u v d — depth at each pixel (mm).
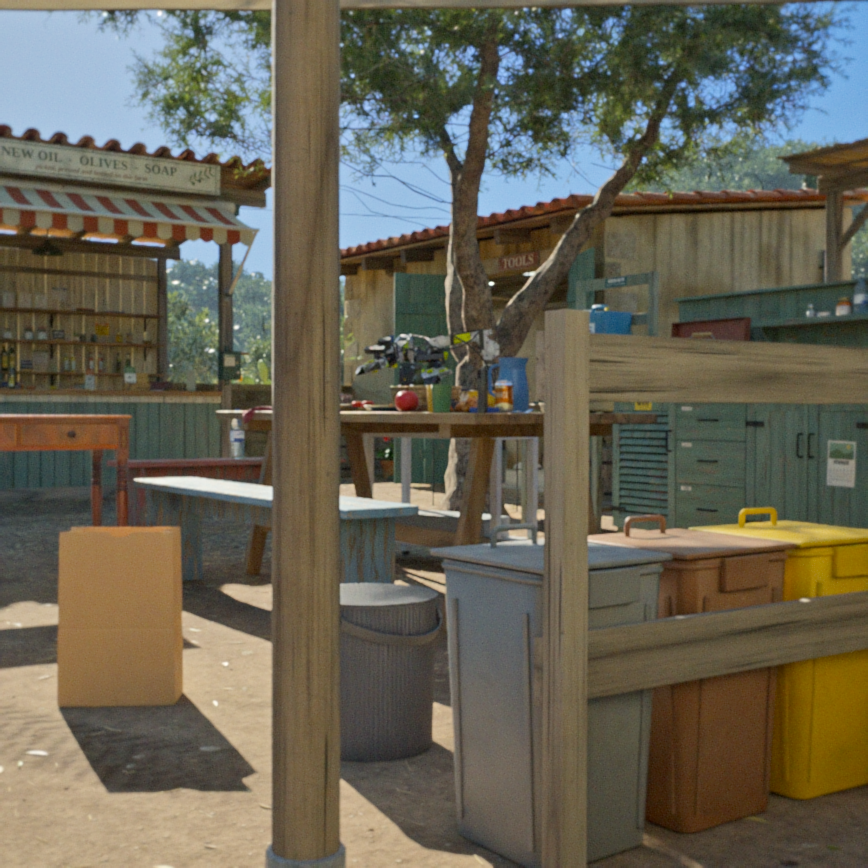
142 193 9870
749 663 2071
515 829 1941
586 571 1785
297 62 1521
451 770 2457
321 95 1529
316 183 1527
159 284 12248
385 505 3797
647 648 1930
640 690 1997
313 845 1545
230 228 9717
